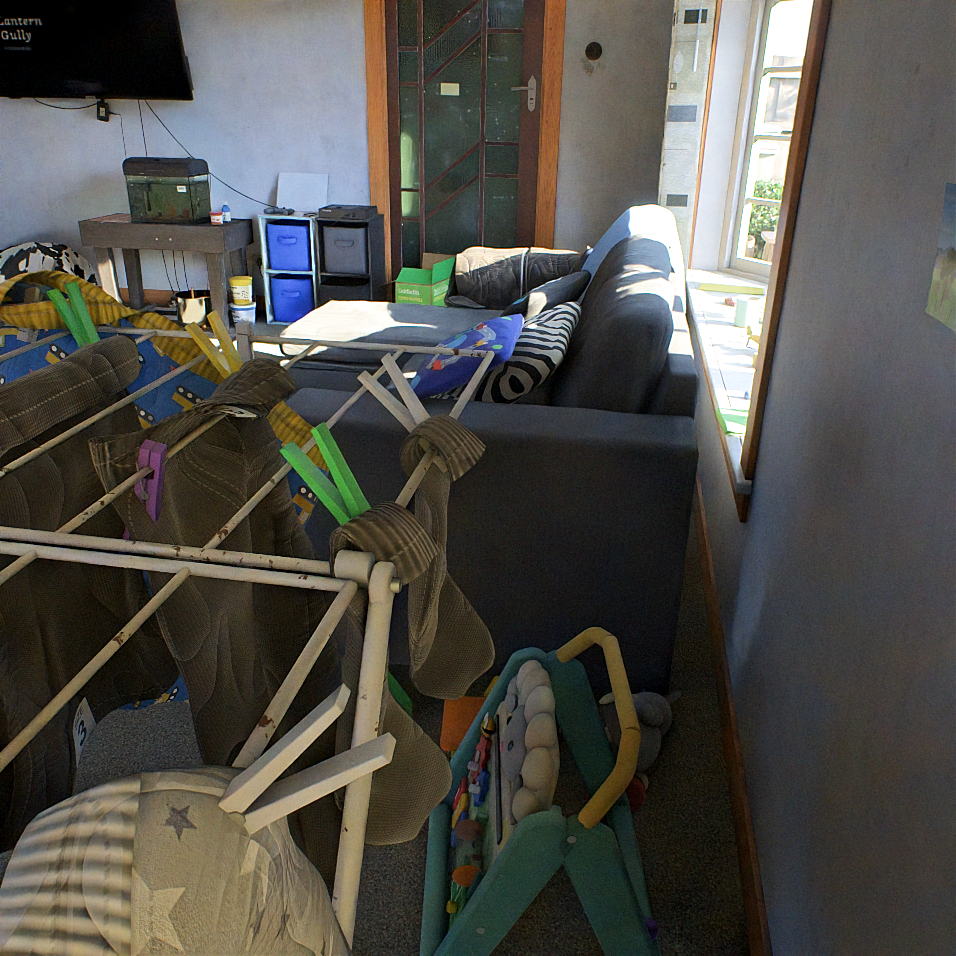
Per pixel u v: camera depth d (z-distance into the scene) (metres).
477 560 1.730
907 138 0.921
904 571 0.815
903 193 0.919
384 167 4.698
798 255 1.458
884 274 0.961
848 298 1.107
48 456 0.555
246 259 4.848
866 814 0.861
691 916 1.353
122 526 0.629
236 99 4.707
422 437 0.444
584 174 4.543
